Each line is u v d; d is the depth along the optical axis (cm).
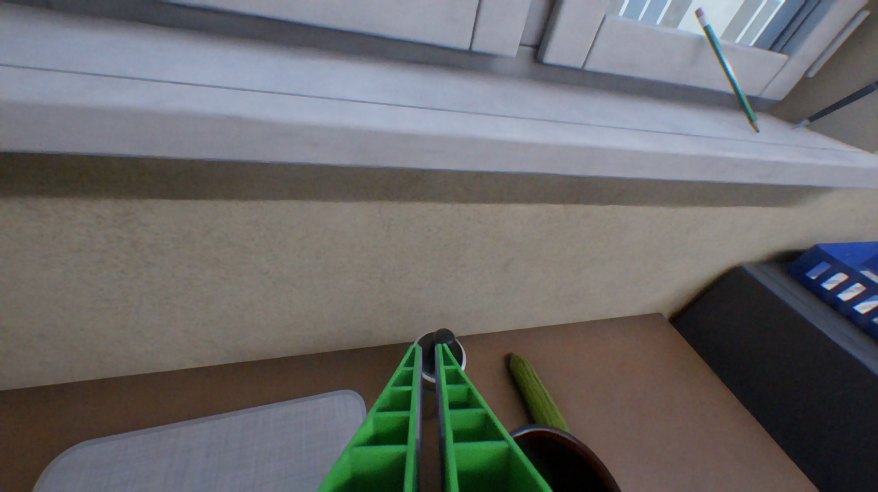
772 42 46.4
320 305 38.8
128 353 36.9
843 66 45.6
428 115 23.8
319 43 32.7
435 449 39.4
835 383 45.5
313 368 44.2
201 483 33.0
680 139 31.3
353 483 7.6
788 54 44.7
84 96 16.8
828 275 51.4
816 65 45.7
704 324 62.0
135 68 20.6
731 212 45.5
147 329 34.9
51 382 37.3
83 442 33.8
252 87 21.8
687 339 65.2
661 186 38.1
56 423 34.8
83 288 29.3
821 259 52.1
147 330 35.0
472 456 7.6
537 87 37.2
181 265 30.0
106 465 32.7
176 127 18.2
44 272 27.3
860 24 44.0
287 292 35.9
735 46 41.3
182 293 32.5
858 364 43.4
